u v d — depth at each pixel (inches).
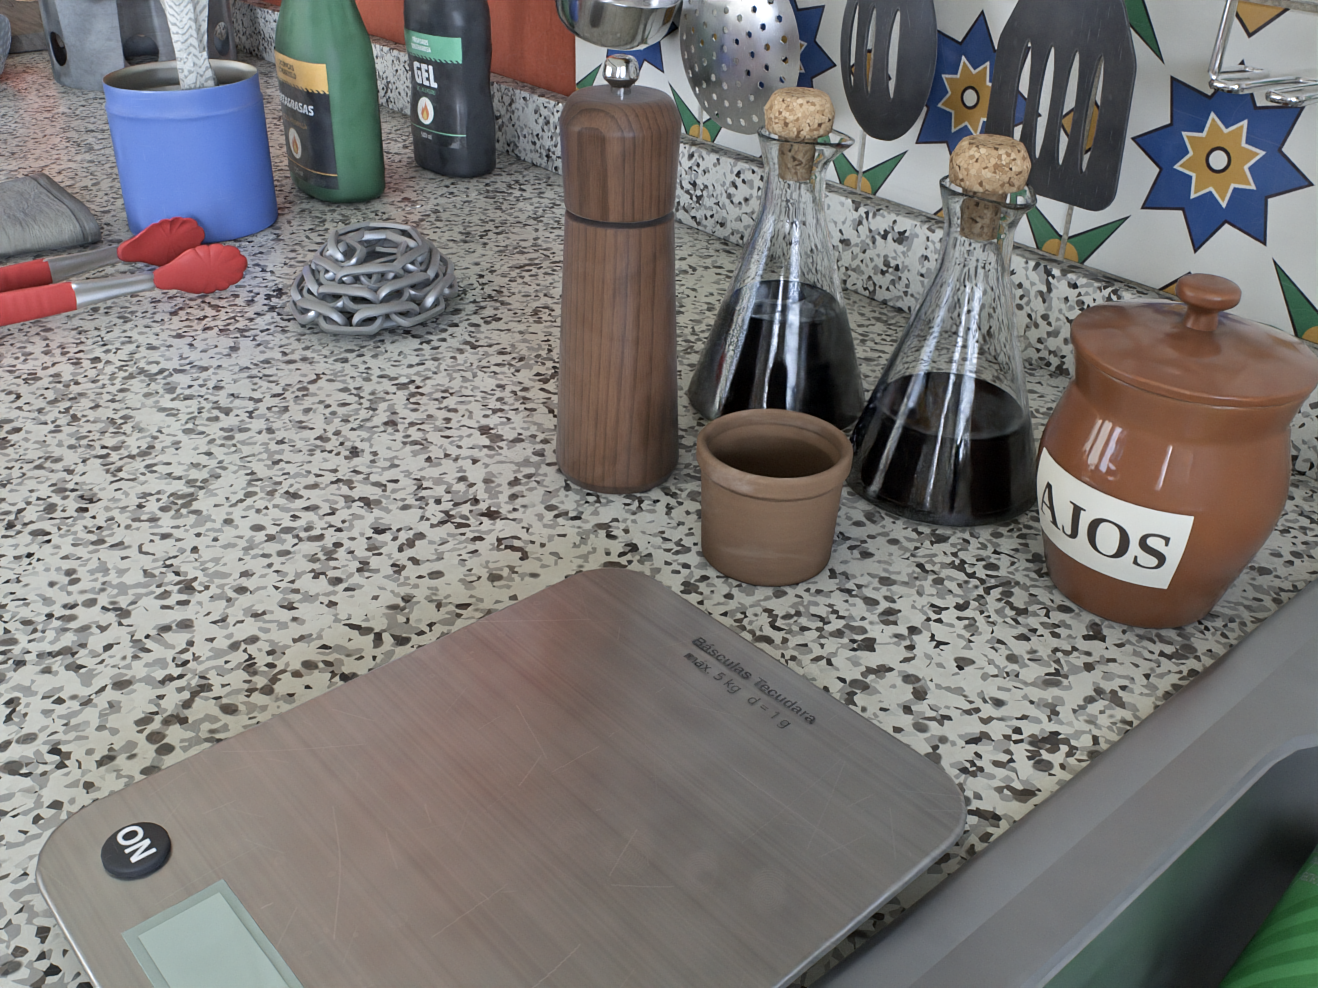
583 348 19.43
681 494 20.69
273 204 32.18
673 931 11.91
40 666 16.31
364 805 13.26
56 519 19.50
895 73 26.57
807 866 12.68
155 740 15.15
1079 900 13.21
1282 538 19.96
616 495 20.61
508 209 33.83
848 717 14.72
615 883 12.42
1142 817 14.31
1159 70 21.95
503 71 38.78
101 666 16.36
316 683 16.19
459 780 13.63
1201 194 22.11
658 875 12.52
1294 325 21.55
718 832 13.06
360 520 19.72
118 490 20.33
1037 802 14.62
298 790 13.42
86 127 40.77
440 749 14.05
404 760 13.88
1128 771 14.89
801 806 13.42
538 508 20.18
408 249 27.43
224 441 21.89
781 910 12.17
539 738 14.26
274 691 16.03
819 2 27.55
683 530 19.71
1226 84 18.34
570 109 17.84
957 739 15.57
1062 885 13.39
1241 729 15.69
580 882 12.42
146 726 15.36
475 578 18.40
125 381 23.92
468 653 15.60
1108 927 13.14
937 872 13.64
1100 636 17.52
